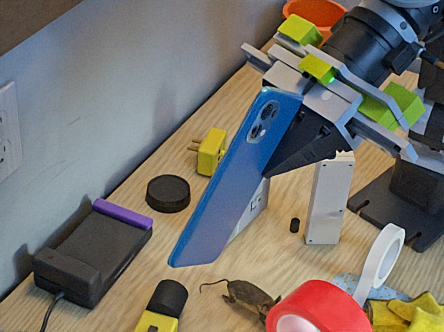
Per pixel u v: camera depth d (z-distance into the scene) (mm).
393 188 1197
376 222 1159
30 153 983
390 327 1023
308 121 667
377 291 1071
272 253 1114
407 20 686
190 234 654
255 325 1020
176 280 1067
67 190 1091
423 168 1146
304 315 901
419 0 641
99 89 1071
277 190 1209
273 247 1122
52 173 1043
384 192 1203
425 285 1086
